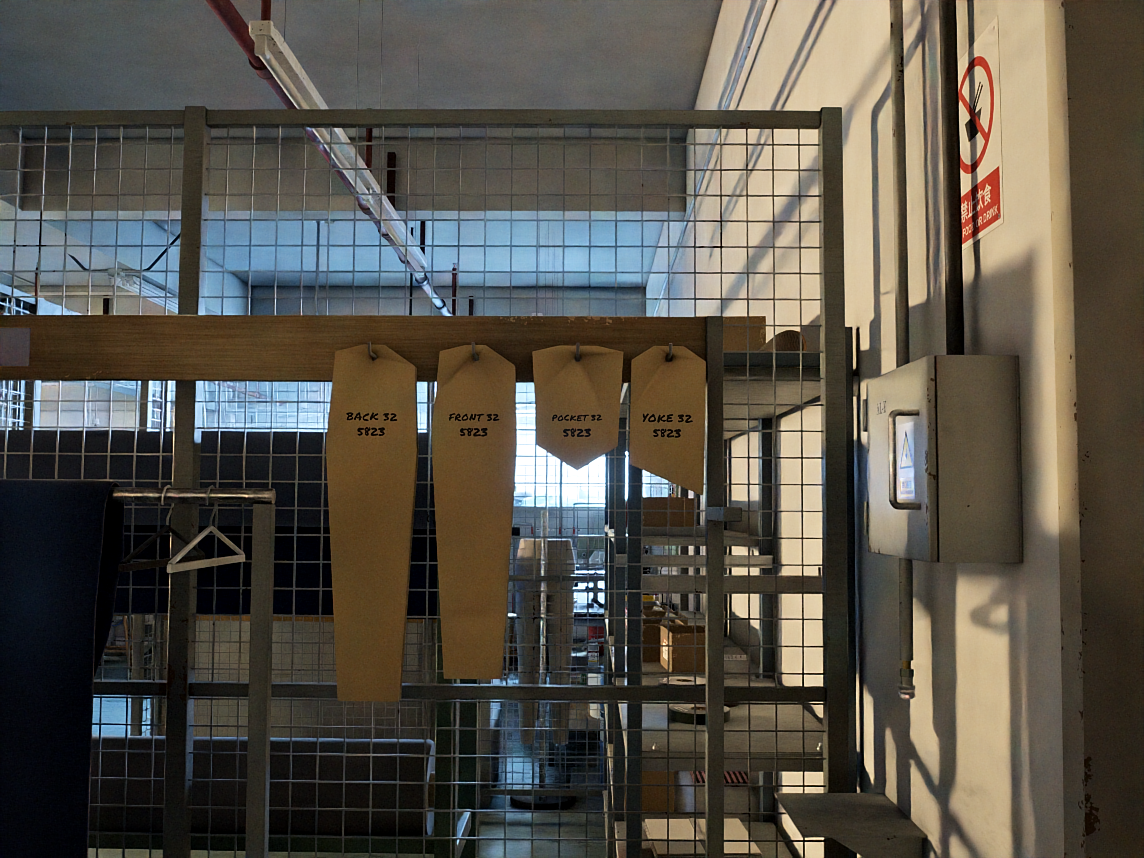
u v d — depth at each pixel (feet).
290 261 30.516
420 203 20.054
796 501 9.288
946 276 4.992
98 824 6.606
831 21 7.999
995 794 4.701
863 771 6.964
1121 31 4.020
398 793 6.608
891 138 6.400
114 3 14.705
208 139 6.910
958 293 4.958
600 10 14.903
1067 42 4.019
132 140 20.187
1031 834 4.311
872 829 5.740
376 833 7.116
